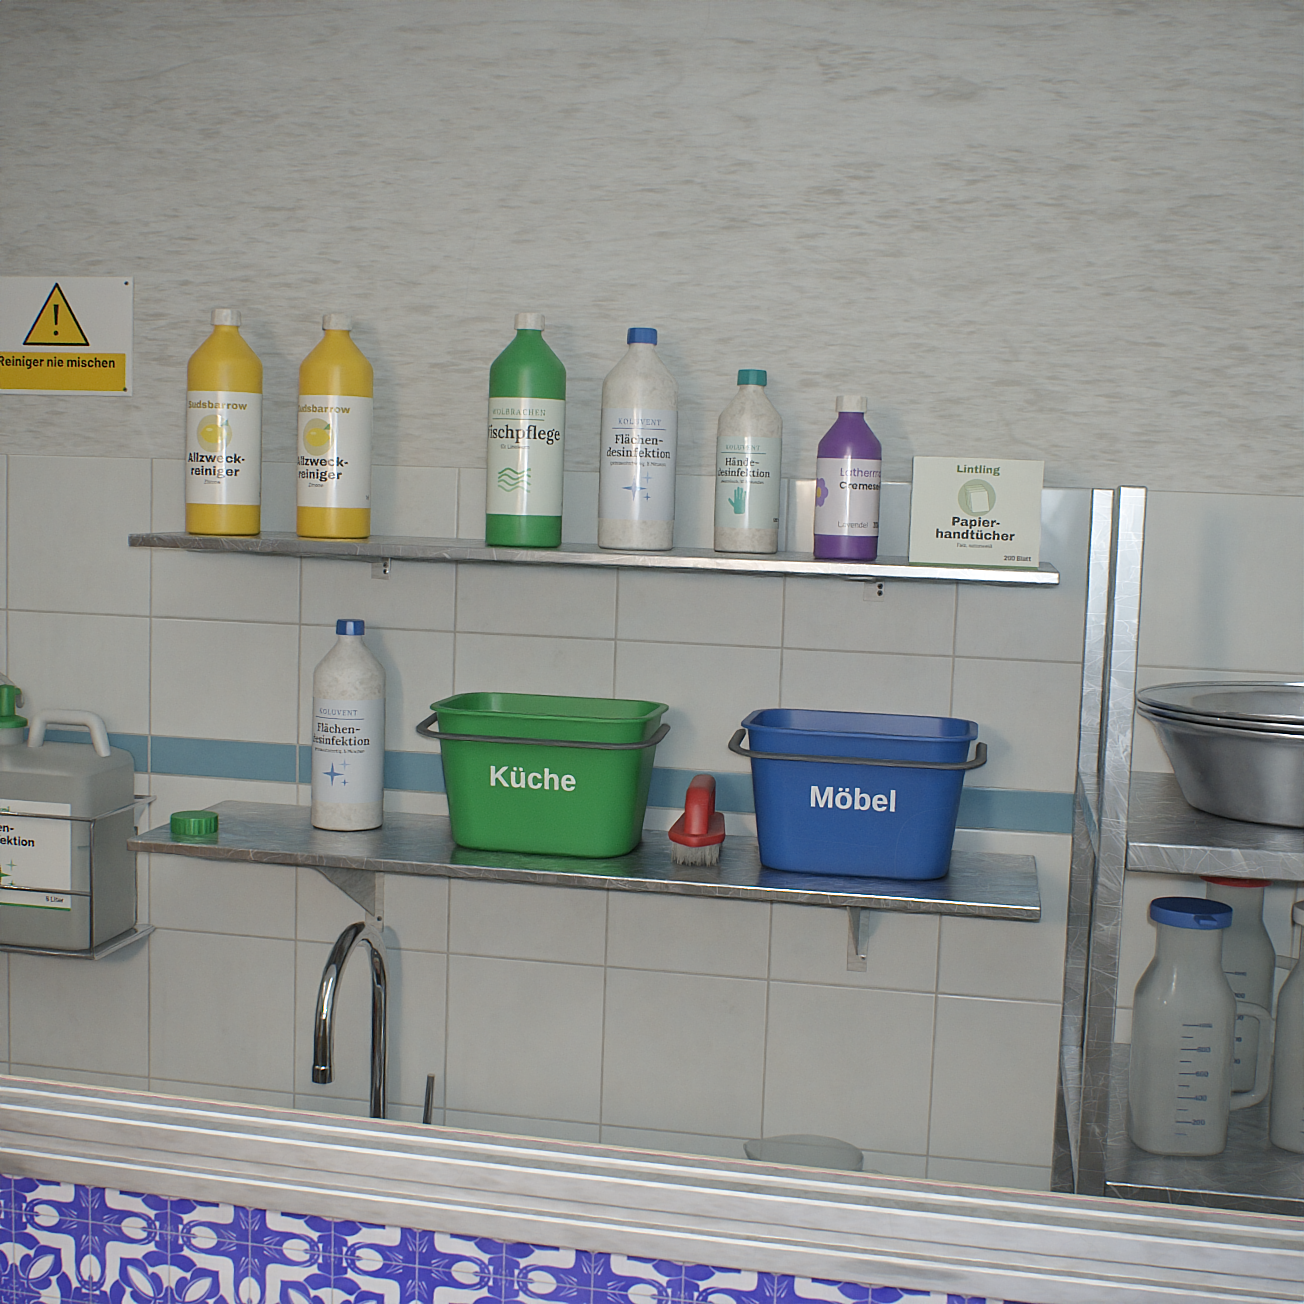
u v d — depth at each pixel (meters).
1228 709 1.918
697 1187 0.890
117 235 2.225
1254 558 2.003
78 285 2.235
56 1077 2.333
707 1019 2.165
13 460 2.268
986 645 2.066
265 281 2.194
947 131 2.031
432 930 2.220
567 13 2.098
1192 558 2.016
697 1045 2.170
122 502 2.246
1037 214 2.021
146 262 2.221
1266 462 1.999
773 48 2.059
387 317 2.170
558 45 2.104
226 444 1.988
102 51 2.207
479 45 2.121
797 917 2.134
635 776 1.967
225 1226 0.989
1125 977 2.070
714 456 2.112
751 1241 0.887
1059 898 2.076
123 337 2.230
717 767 2.136
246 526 2.011
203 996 2.284
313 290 2.184
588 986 2.189
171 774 2.266
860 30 2.039
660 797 2.152
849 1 2.038
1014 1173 2.113
